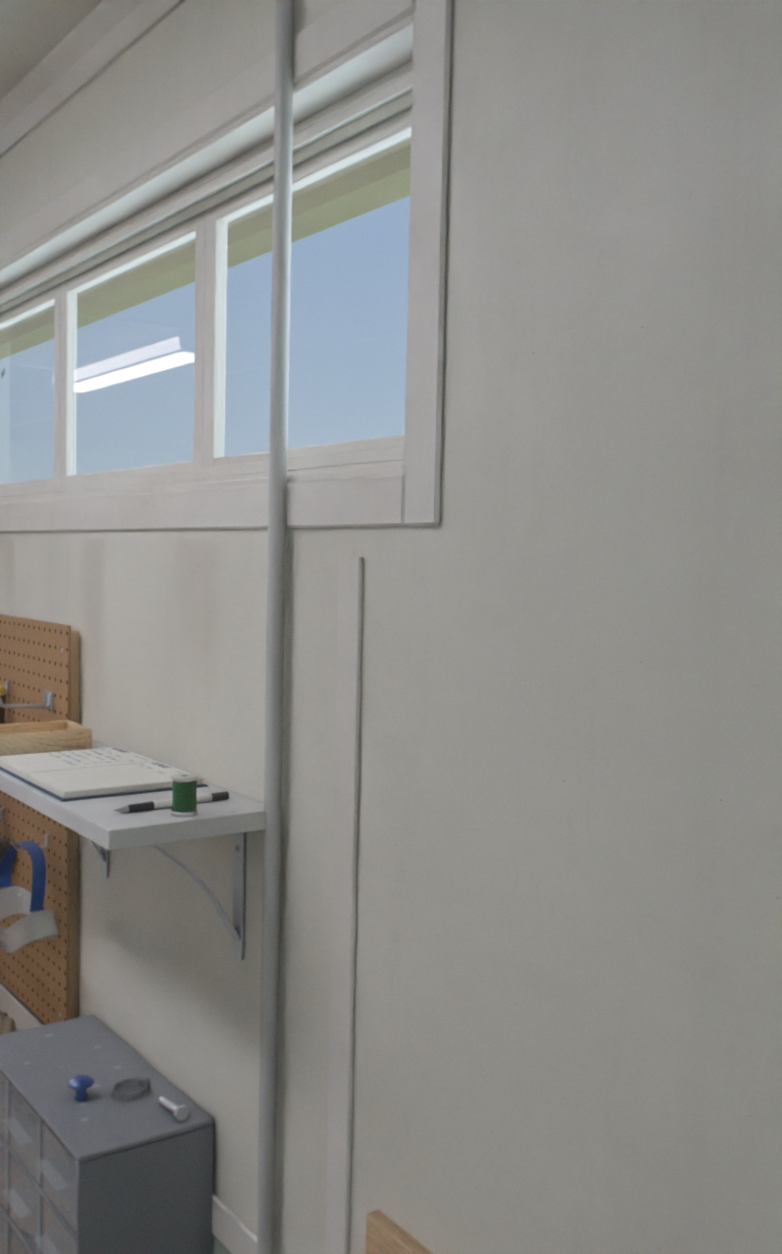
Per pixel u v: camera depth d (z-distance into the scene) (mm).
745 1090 803
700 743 829
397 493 1108
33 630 1907
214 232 1591
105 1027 1720
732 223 797
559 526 940
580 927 930
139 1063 1601
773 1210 786
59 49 1707
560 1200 954
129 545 1644
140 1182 1396
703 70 815
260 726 1347
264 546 1332
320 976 1251
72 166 1794
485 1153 1031
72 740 1651
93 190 1708
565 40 924
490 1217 1027
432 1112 1093
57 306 2087
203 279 1621
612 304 889
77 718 1807
